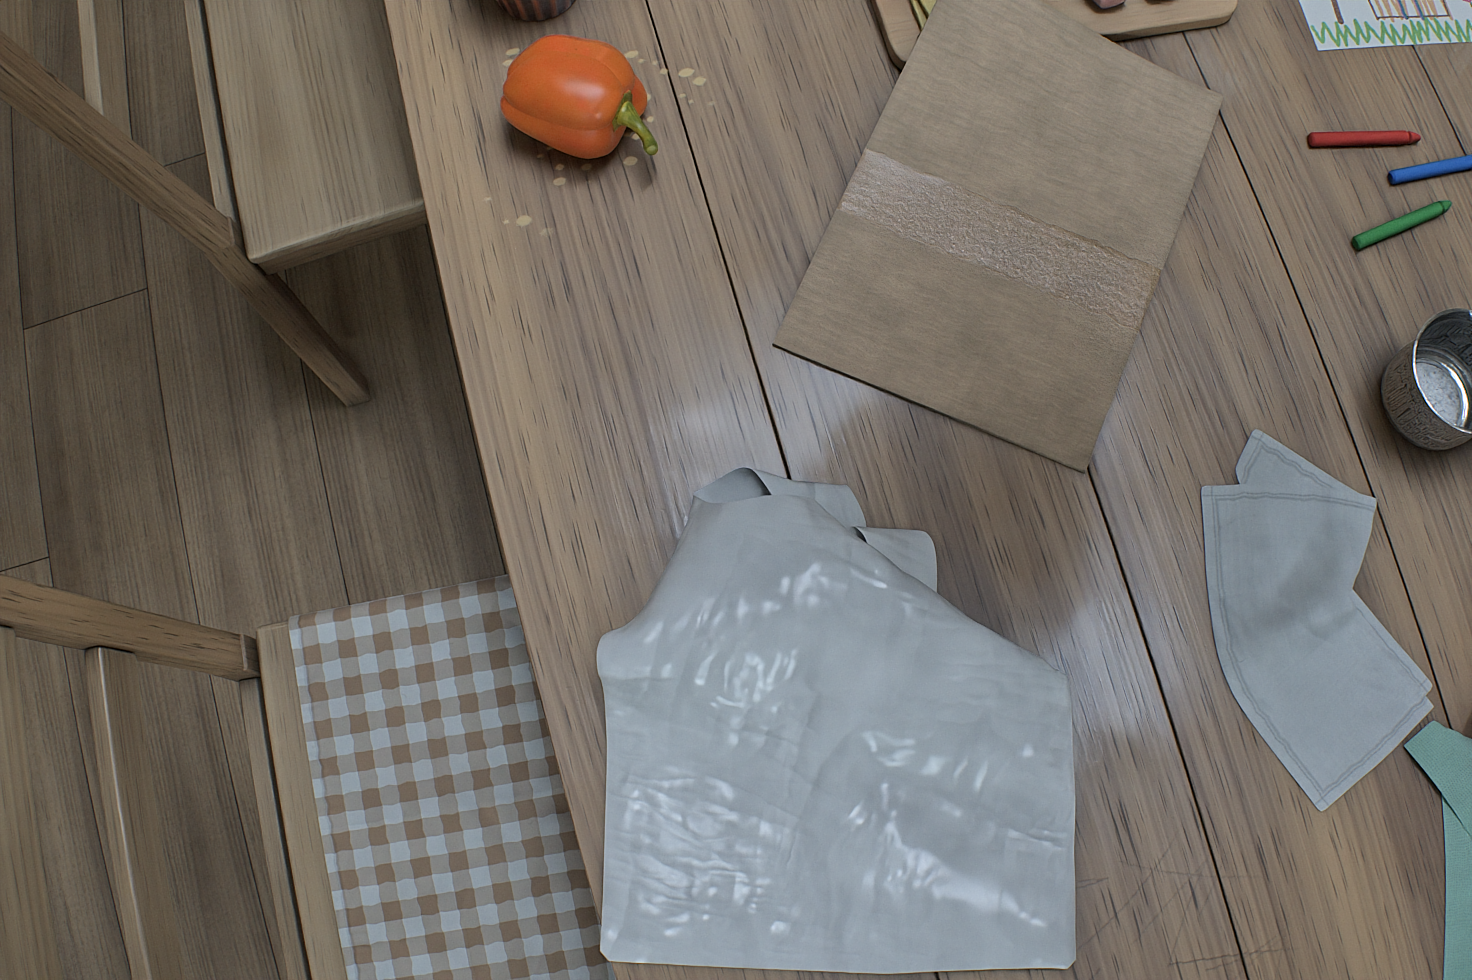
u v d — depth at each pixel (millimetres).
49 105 880
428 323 1658
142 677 1548
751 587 765
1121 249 874
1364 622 813
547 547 828
